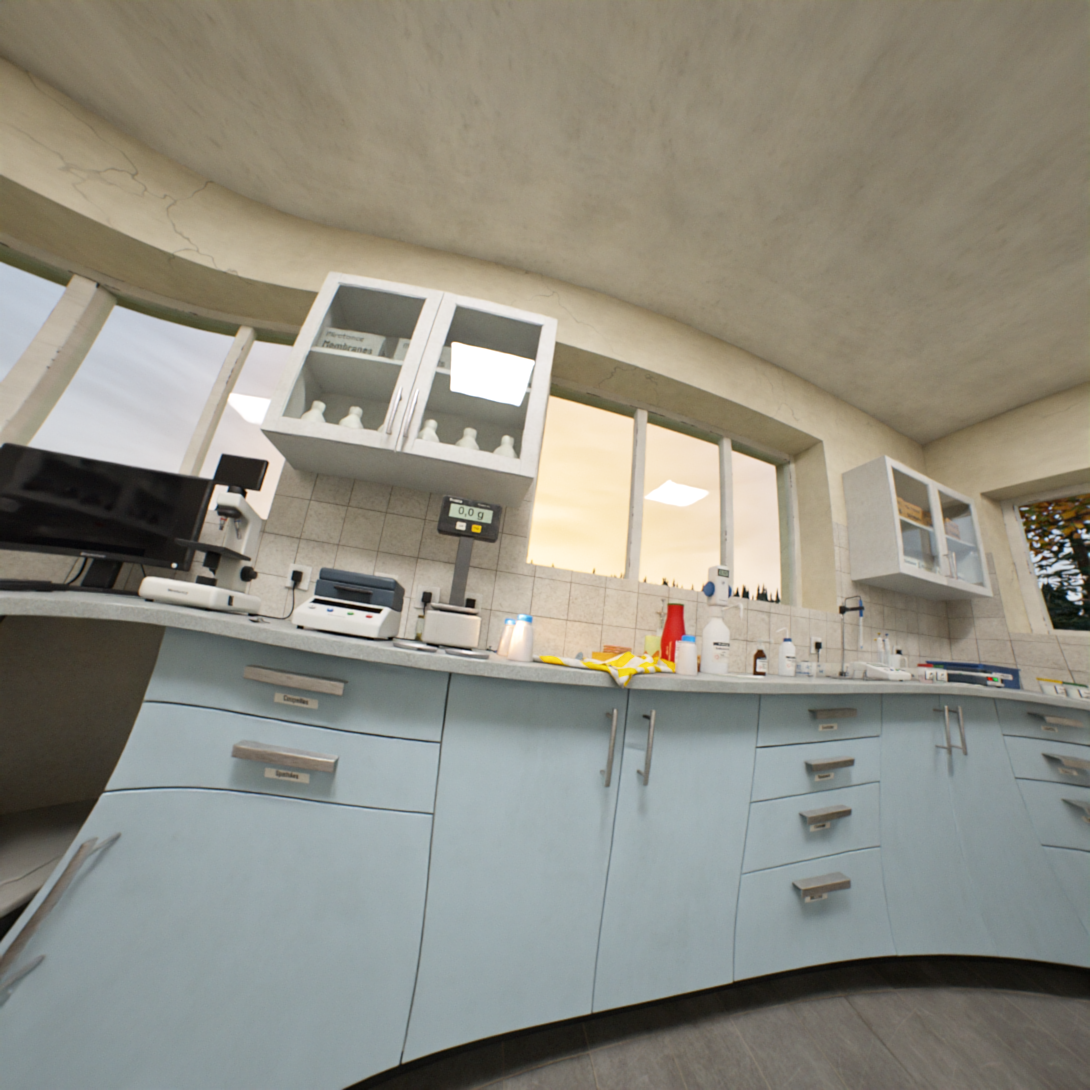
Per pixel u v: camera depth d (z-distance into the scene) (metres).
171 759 0.584
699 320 1.977
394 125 1.189
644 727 0.850
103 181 1.319
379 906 0.630
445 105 1.128
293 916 0.589
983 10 0.984
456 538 1.450
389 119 1.177
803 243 1.408
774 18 0.955
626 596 1.596
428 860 0.675
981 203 1.256
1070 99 1.110
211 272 1.379
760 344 2.055
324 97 1.160
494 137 1.192
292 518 1.293
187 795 0.580
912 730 1.116
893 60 1.012
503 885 0.701
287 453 1.187
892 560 1.768
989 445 2.189
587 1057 0.701
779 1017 0.823
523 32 0.992
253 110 1.226
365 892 0.629
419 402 1.178
